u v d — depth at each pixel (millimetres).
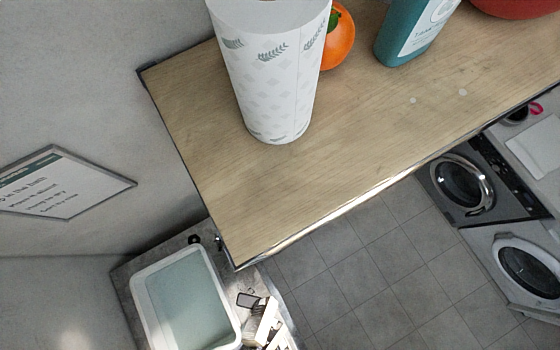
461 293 2016
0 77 387
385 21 410
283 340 1122
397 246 2114
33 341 785
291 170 424
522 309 1856
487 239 1861
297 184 418
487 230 1817
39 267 928
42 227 796
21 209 662
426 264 2074
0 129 457
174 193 1078
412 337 1951
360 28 488
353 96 453
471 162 1599
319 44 256
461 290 2021
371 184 415
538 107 1399
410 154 425
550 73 455
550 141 1348
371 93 454
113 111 549
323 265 2092
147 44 459
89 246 1107
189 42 498
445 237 2121
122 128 605
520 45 470
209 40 490
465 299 2005
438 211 2174
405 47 416
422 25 377
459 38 477
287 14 217
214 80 468
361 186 414
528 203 1410
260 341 1008
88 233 994
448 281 2040
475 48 471
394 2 377
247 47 230
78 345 914
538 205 1365
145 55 475
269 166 426
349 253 2110
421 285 2037
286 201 411
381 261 2088
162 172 877
